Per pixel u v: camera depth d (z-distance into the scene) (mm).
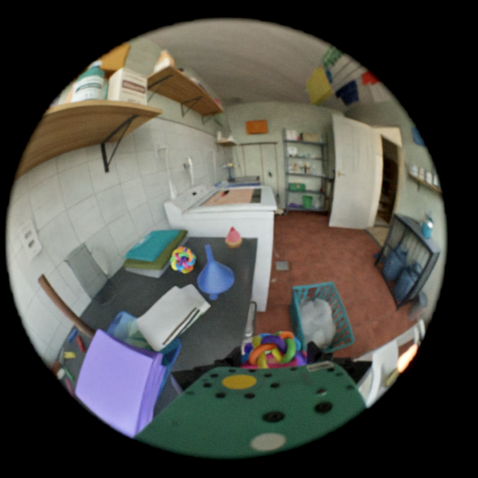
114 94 141
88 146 269
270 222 652
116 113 190
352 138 1175
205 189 1088
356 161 1357
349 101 495
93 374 75
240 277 409
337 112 1425
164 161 782
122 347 164
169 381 158
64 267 241
